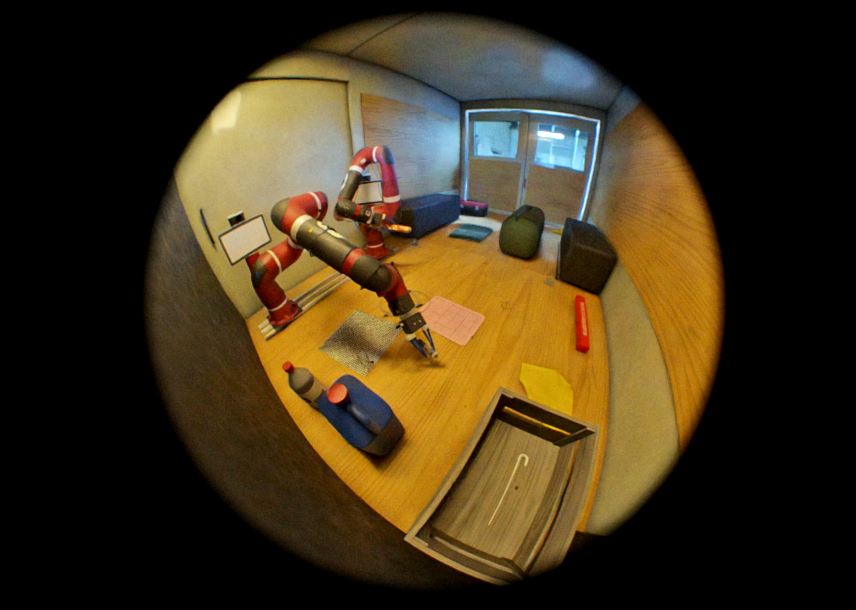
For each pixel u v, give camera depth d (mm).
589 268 957
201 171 393
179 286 216
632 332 519
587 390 554
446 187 2303
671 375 239
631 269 622
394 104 1121
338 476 379
